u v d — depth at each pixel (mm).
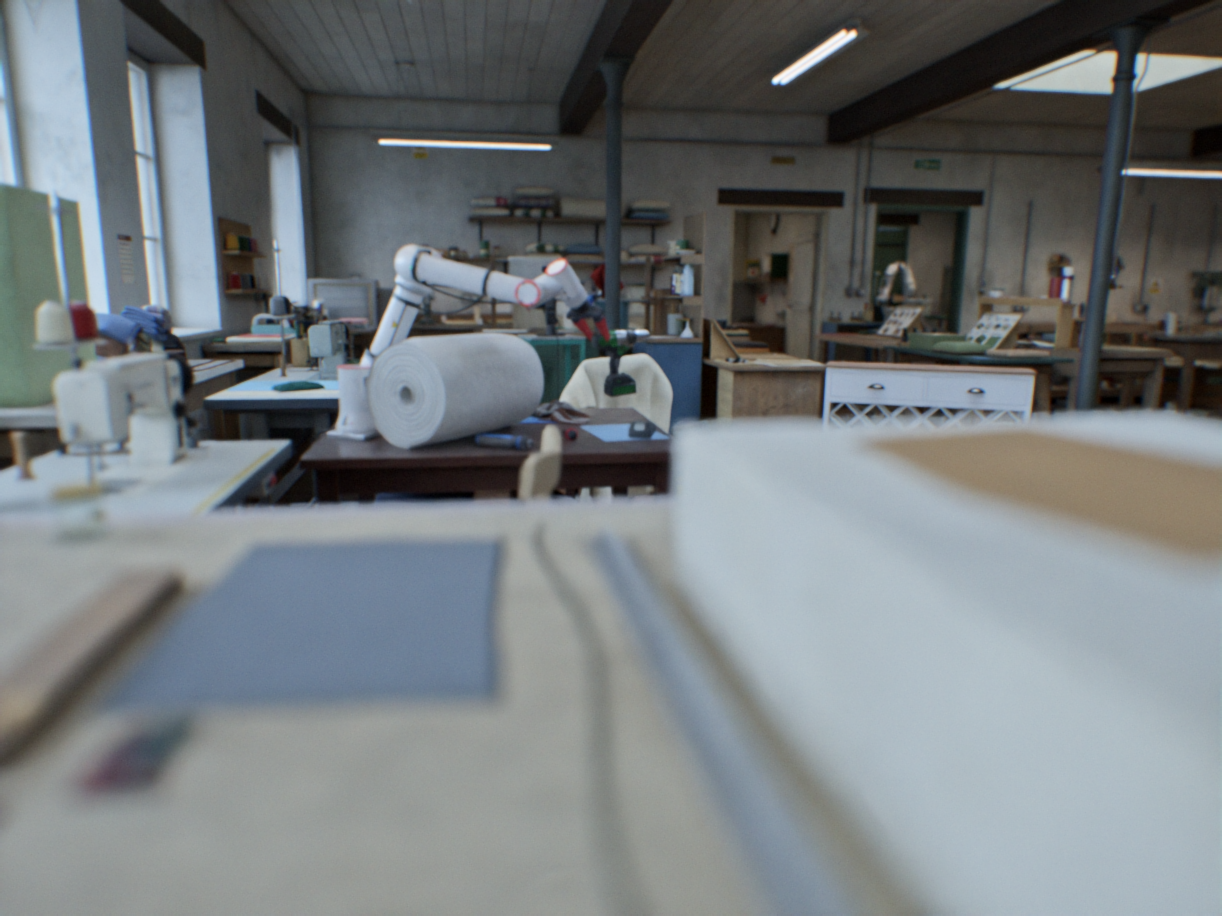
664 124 8578
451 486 2520
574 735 634
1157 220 9592
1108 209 5060
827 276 9144
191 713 662
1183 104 8187
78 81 3427
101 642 745
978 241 9322
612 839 515
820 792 565
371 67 7069
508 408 2755
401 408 2559
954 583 437
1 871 482
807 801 555
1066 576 443
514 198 8502
